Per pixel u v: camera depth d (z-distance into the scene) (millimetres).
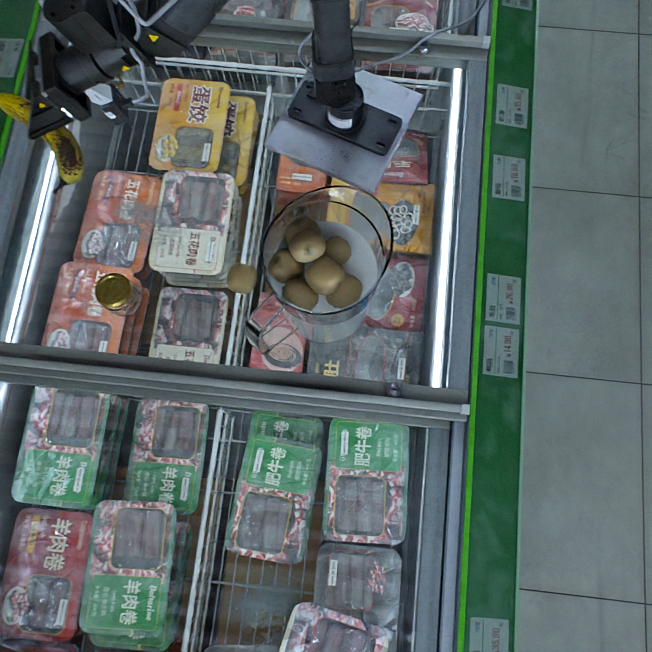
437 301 1087
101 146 1353
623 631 1646
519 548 1696
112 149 1392
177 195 1198
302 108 1059
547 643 1639
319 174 1293
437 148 1384
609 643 1639
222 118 1265
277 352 1163
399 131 1059
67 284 1154
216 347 1222
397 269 1239
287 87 1419
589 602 1663
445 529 938
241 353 1350
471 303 997
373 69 1291
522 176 1060
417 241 1228
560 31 2096
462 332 985
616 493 1731
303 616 866
